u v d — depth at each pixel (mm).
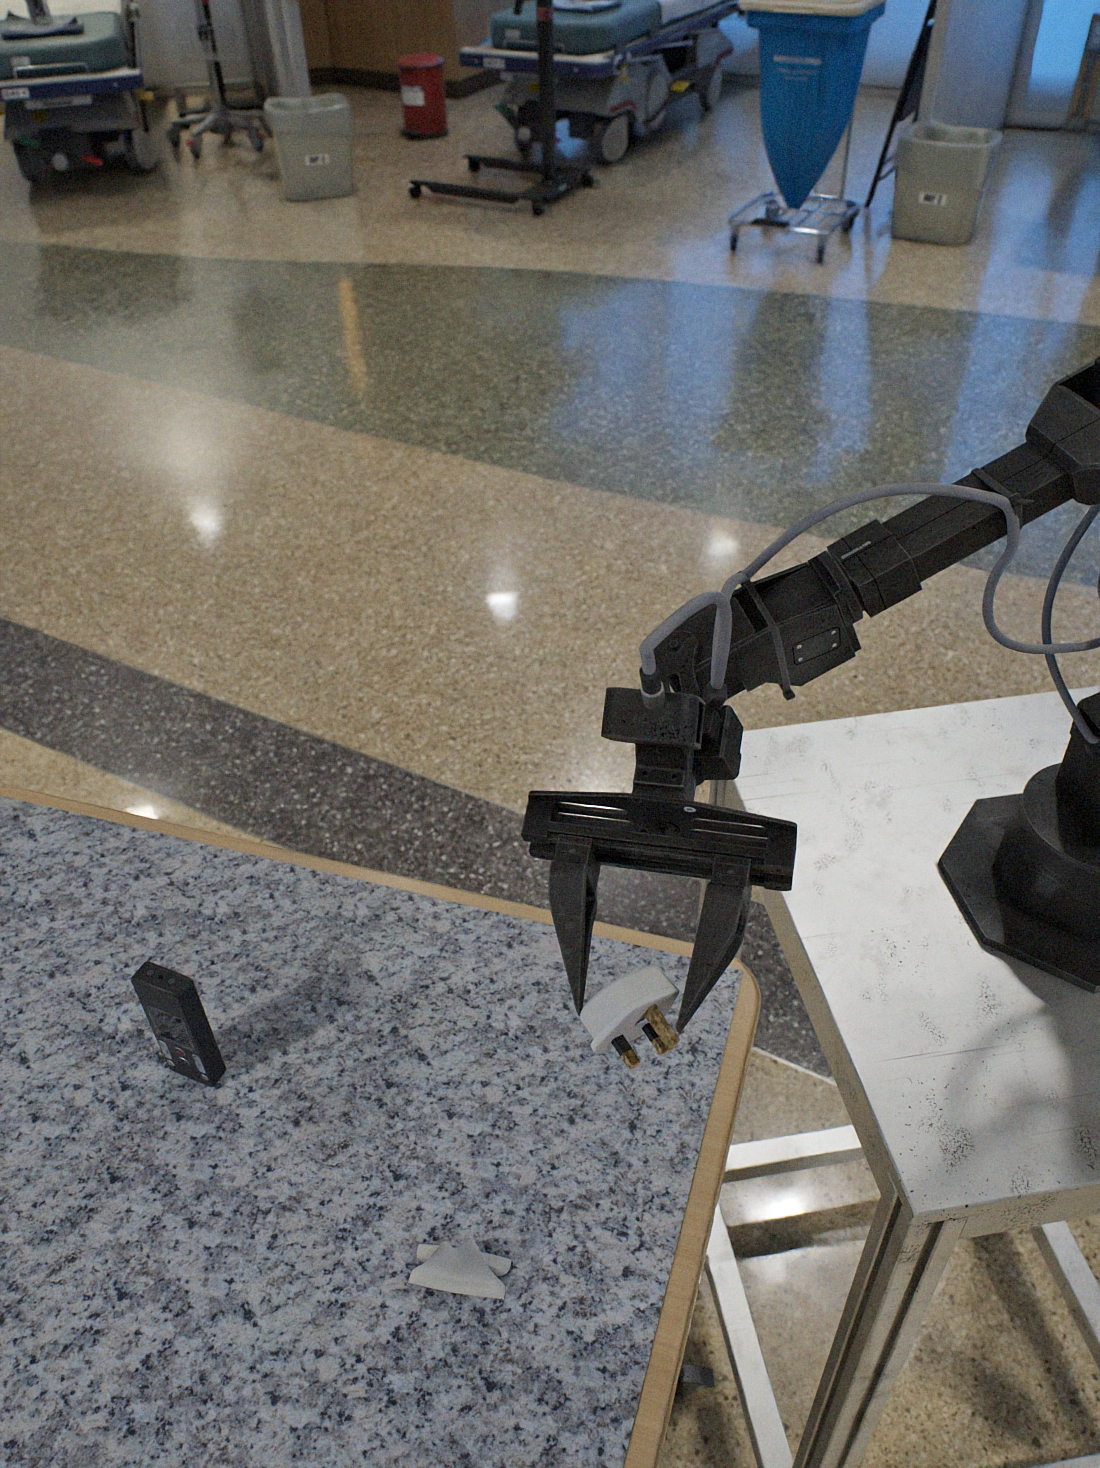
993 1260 1606
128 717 2570
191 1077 842
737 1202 1680
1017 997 855
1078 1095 793
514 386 3849
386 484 3357
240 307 4470
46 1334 710
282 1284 730
